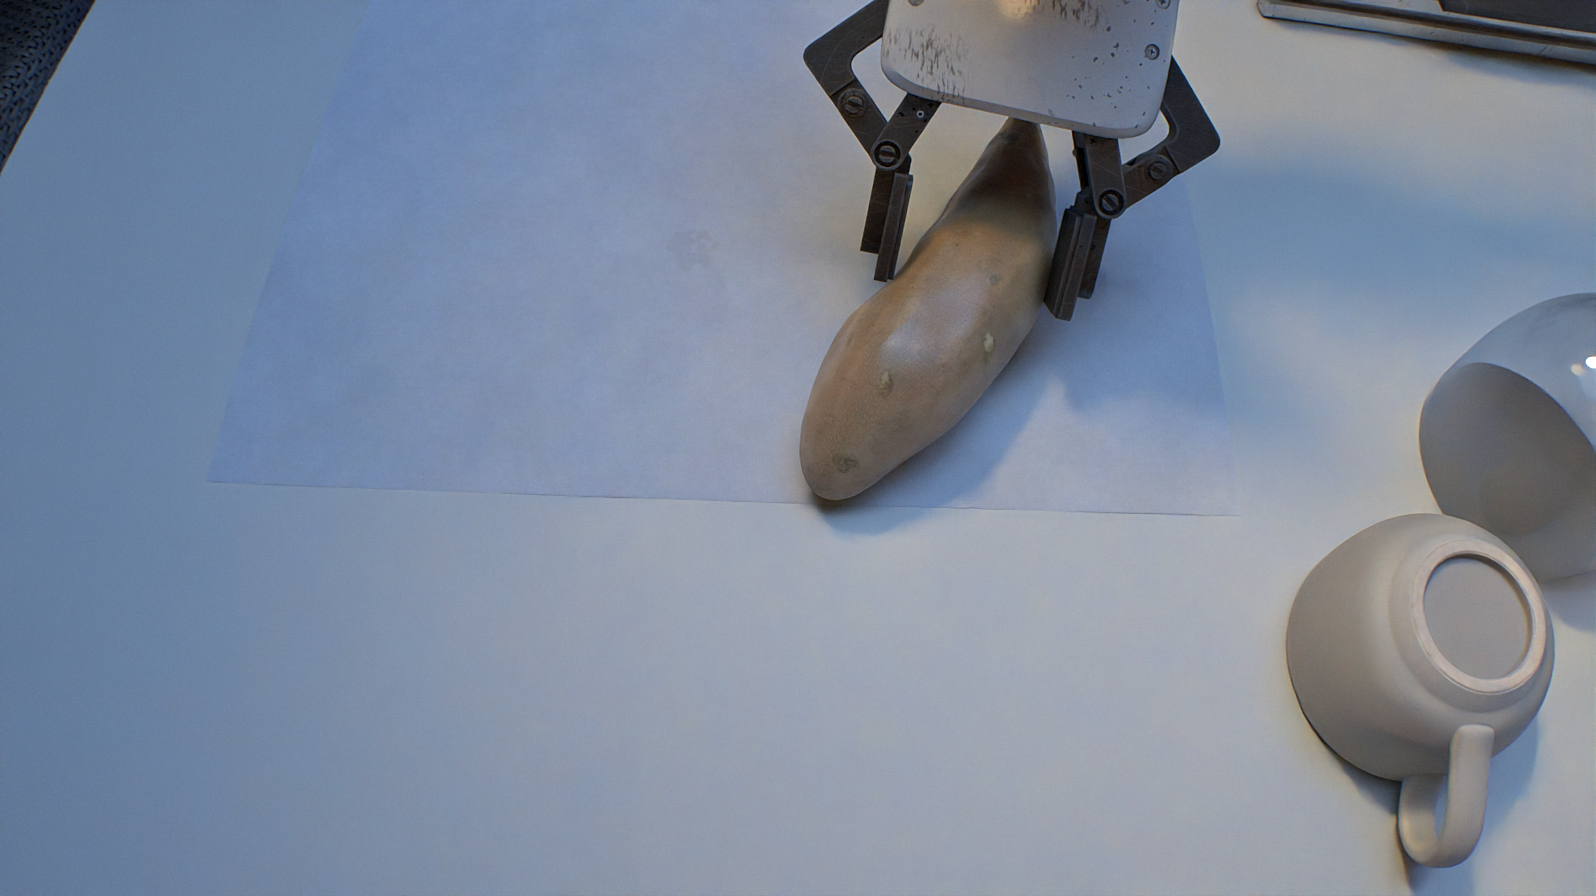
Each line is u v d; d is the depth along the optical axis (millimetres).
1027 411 396
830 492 368
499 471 393
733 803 340
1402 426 388
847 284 423
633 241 436
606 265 431
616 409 402
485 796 343
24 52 1016
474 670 361
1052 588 367
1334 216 433
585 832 337
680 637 364
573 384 408
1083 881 324
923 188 442
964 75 333
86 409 414
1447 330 407
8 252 457
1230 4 492
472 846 336
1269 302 414
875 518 380
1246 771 336
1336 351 403
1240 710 345
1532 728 334
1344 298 414
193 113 487
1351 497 376
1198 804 332
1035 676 354
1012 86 332
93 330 432
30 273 450
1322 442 386
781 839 334
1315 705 331
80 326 434
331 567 379
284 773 347
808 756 346
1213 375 400
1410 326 408
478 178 455
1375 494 376
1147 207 436
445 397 408
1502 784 327
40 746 351
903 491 384
